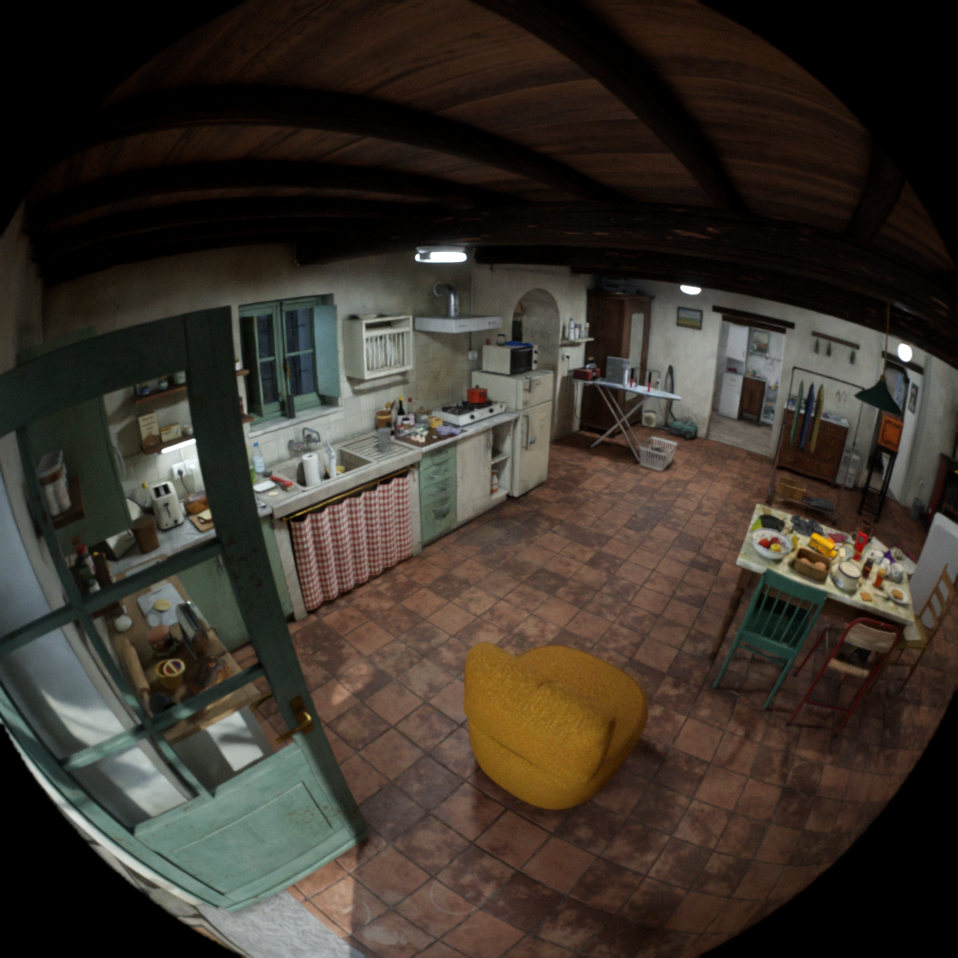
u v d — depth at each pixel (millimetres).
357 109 634
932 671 1646
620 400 6052
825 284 2134
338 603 3046
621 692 1791
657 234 1302
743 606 2907
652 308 6293
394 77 556
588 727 1288
